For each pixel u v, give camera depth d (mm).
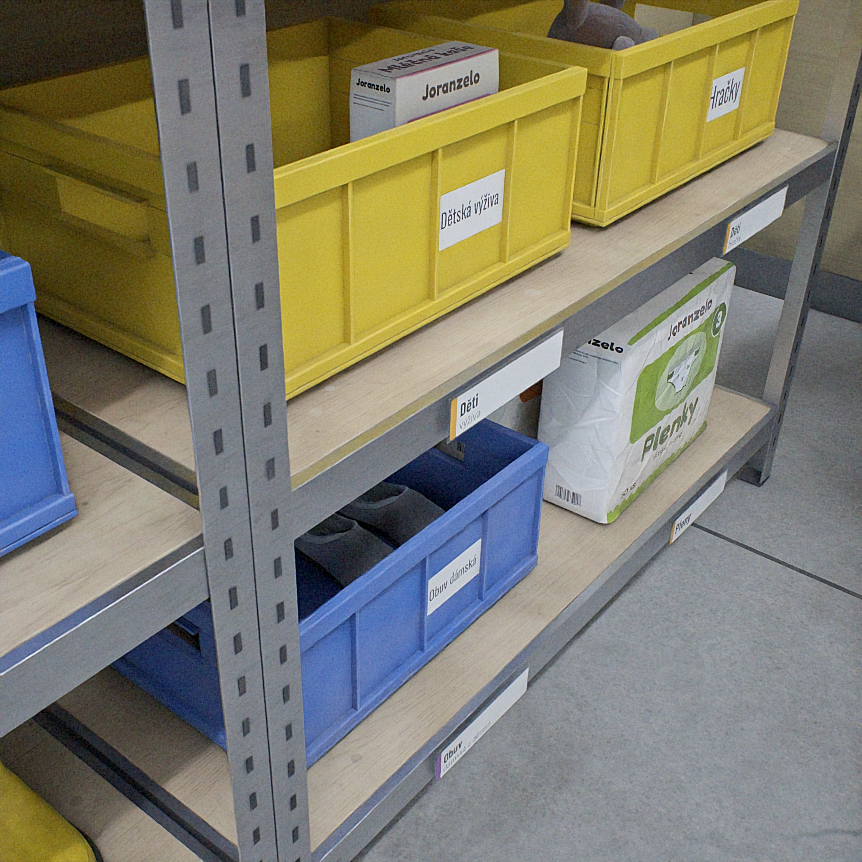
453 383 790
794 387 1804
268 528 661
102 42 1030
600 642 1276
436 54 811
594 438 1216
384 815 948
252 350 592
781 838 1050
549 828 1054
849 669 1247
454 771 1110
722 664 1250
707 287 1268
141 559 610
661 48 992
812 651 1271
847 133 1293
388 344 815
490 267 903
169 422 734
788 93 1929
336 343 777
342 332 778
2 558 608
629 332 1159
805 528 1474
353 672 961
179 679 980
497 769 1113
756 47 1183
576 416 1216
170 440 715
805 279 1416
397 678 1022
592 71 968
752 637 1289
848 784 1107
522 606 1148
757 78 1216
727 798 1089
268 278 581
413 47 993
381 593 956
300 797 811
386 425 739
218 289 555
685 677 1231
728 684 1223
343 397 767
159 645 977
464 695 1038
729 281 1329
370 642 972
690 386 1326
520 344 844
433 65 782
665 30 1916
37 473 603
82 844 849
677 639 1283
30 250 831
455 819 1060
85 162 721
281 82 1024
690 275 1281
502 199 883
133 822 908
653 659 1254
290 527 678
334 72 1066
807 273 1410
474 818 1062
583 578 1190
